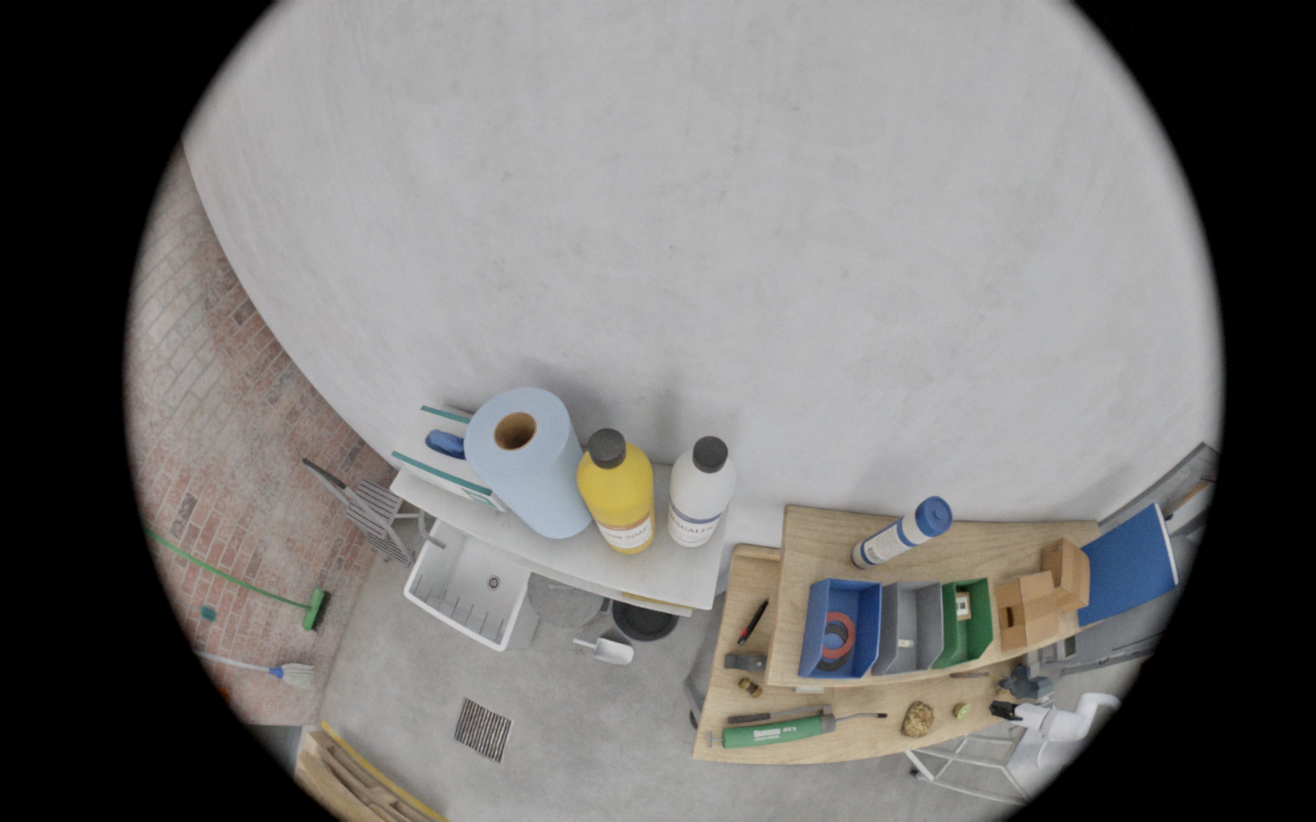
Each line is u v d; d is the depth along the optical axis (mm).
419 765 617
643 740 967
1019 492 417
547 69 170
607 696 1114
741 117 182
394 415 808
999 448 348
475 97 187
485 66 166
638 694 1133
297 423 915
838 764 802
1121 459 268
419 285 369
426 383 576
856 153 179
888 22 102
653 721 1039
